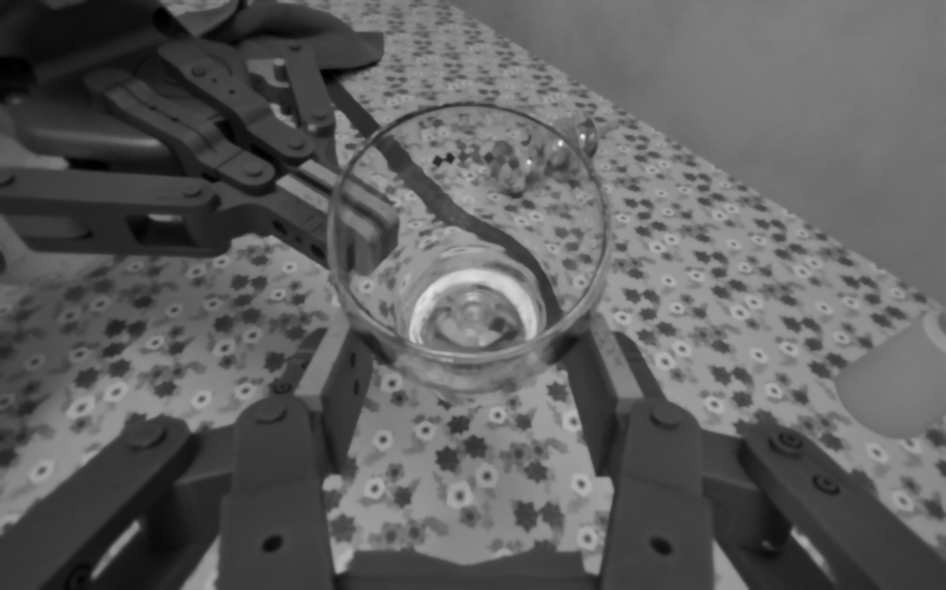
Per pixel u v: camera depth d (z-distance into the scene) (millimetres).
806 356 383
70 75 163
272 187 154
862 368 343
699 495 70
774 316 410
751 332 397
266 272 420
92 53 168
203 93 165
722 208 508
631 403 93
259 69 197
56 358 354
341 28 657
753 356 381
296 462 75
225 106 162
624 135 599
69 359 354
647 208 503
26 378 342
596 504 300
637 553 57
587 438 109
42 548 61
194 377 348
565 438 329
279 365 358
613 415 94
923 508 307
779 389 362
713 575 55
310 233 148
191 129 151
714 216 498
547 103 647
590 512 297
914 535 65
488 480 307
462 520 291
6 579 58
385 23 811
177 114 153
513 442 325
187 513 80
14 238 274
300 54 196
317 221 151
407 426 330
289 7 611
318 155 169
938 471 324
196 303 393
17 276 317
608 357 104
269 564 55
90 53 167
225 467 80
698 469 75
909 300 429
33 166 146
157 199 138
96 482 71
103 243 147
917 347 304
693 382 363
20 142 148
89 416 325
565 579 60
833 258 463
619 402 93
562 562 63
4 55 148
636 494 64
